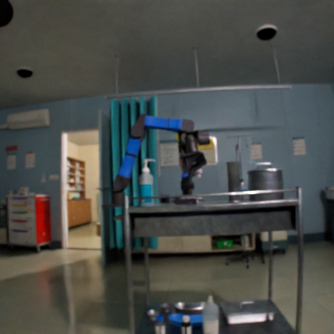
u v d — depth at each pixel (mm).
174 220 1094
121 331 1521
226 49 3055
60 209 4333
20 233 3857
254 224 1049
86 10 2237
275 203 1002
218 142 4115
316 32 2564
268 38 2621
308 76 3732
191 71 3673
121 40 2810
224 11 2322
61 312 1779
